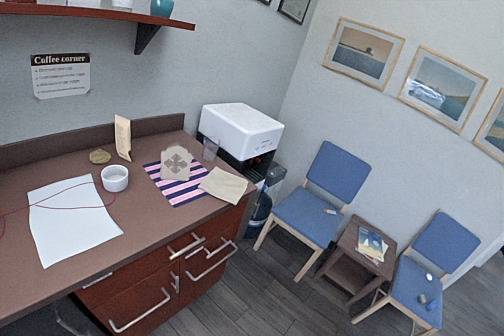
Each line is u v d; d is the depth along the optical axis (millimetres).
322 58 1468
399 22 1066
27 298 241
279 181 1847
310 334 1112
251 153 1018
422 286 1075
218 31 907
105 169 583
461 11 803
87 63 549
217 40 935
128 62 671
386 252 1270
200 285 995
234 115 1045
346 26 1275
